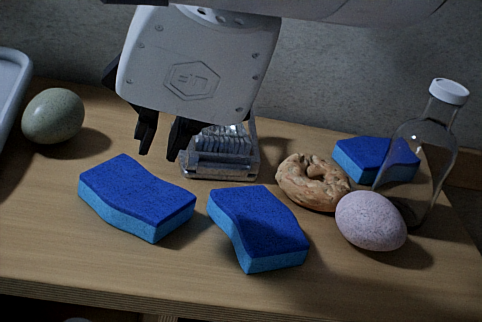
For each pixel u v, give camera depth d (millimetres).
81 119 623
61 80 762
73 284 467
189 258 528
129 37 385
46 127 591
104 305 480
